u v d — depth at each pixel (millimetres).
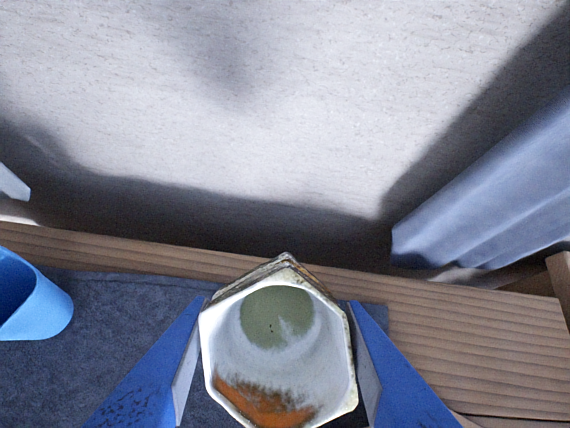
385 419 92
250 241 611
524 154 242
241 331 174
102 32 254
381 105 294
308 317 178
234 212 510
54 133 373
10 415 279
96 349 314
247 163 394
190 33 249
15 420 278
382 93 282
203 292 356
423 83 269
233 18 236
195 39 253
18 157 424
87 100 322
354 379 119
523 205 296
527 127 226
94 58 277
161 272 363
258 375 156
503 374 372
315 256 653
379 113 303
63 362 304
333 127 325
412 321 384
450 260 419
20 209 574
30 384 292
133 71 286
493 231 345
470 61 247
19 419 279
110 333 322
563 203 299
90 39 260
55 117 348
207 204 495
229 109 317
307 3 222
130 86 301
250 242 616
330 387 131
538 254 549
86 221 595
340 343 127
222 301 119
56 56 277
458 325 391
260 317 179
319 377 143
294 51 255
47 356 304
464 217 348
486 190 296
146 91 305
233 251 668
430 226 348
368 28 233
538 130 219
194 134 354
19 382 291
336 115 310
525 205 295
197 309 130
